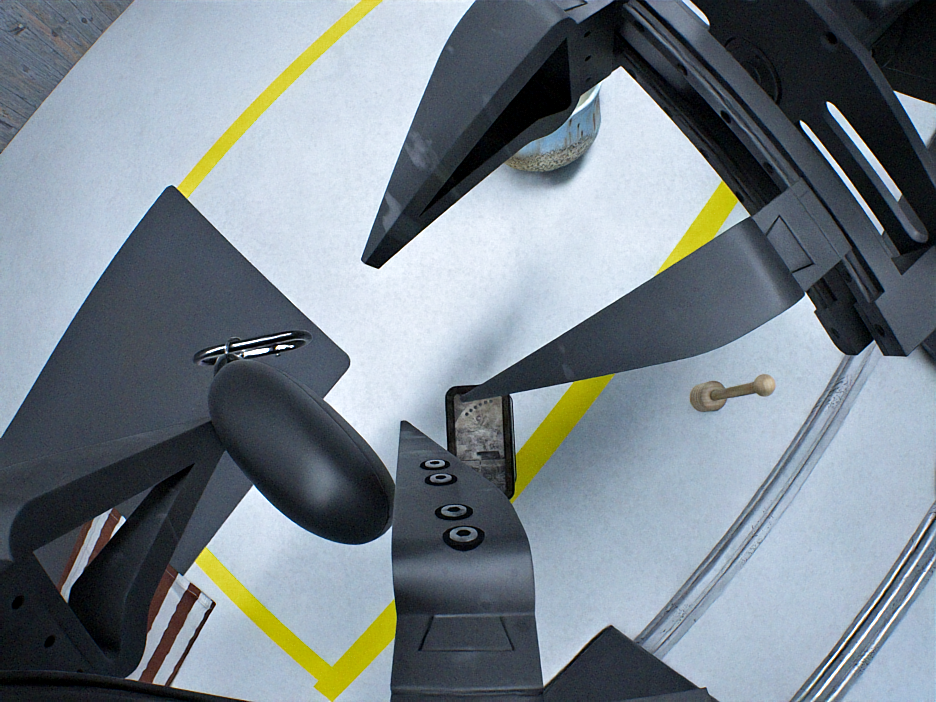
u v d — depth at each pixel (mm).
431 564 68
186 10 468
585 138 341
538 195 396
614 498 358
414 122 118
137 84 457
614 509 357
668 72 127
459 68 111
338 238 405
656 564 348
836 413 334
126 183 437
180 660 358
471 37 108
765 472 350
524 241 391
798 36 90
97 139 452
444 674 59
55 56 454
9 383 420
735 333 96
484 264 391
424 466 103
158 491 118
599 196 392
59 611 74
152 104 449
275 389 130
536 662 61
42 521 72
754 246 92
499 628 66
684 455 358
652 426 363
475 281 390
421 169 120
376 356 388
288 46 441
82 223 436
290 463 119
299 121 426
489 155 136
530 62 107
